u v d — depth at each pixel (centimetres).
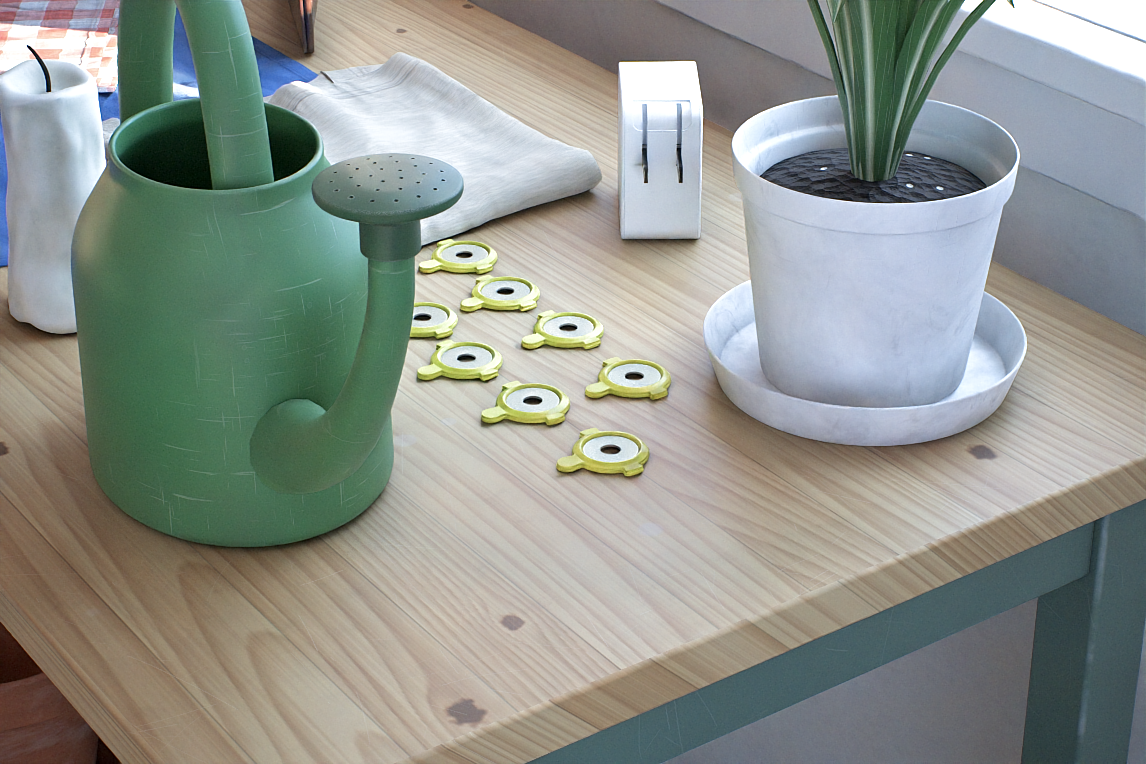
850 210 91.6
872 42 90.9
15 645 164.7
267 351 85.4
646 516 91.4
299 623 85.0
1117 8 113.5
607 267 111.4
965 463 94.8
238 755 78.1
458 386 100.9
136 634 84.4
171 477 88.4
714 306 102.8
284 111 91.8
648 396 99.8
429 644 83.7
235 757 78.0
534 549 89.3
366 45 138.6
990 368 101.0
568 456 94.9
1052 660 106.2
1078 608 103.7
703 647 84.1
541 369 102.3
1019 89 115.7
